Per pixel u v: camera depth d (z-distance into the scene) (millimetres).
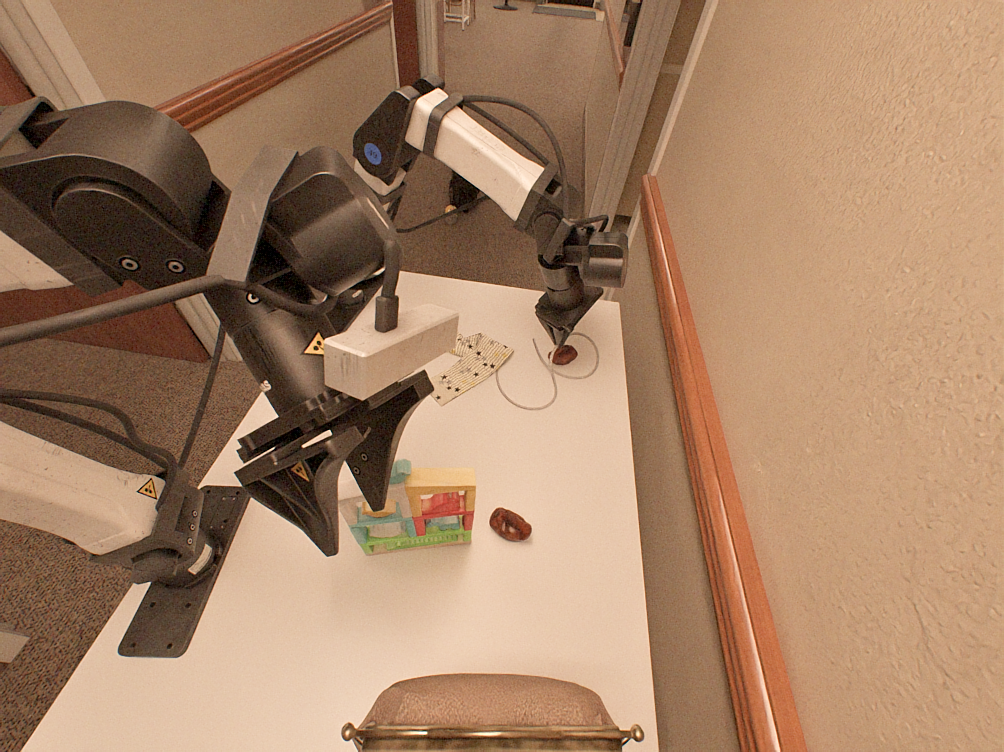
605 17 3248
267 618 483
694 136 872
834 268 413
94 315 169
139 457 1458
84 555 1241
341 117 2322
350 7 2236
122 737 410
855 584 335
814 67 497
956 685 256
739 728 423
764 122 593
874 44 406
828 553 366
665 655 640
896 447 319
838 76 451
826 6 492
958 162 305
